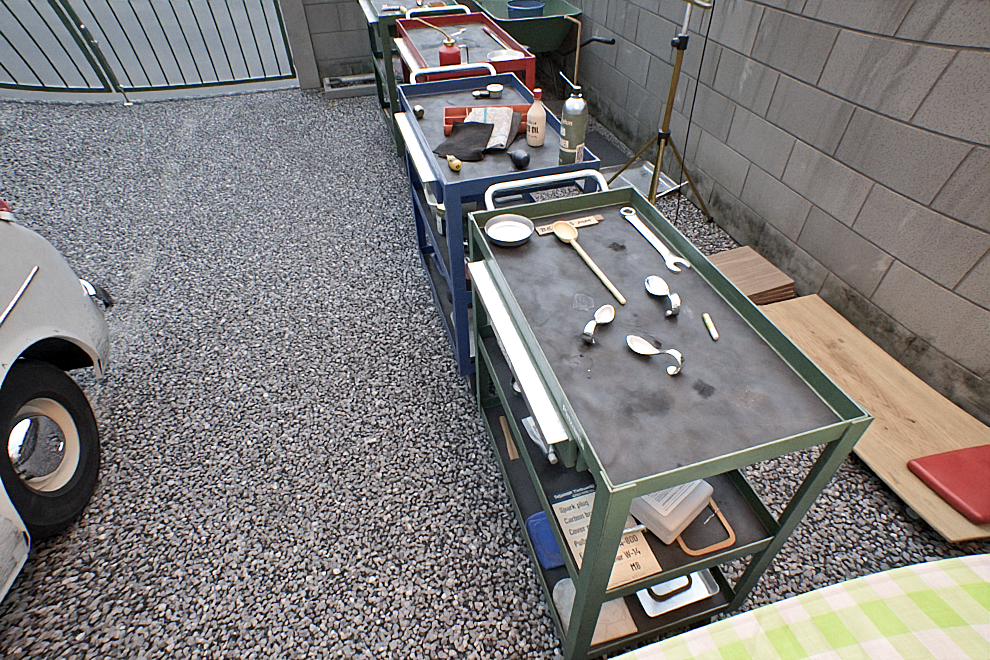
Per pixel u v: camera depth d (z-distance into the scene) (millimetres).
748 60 2383
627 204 1357
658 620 1264
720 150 2674
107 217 2937
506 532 1596
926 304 1852
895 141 1846
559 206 1316
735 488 1166
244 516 1639
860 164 1972
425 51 2329
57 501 1529
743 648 712
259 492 1701
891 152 1863
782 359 954
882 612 750
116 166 3394
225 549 1570
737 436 834
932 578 786
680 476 758
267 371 2086
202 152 3534
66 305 1638
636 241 1234
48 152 3513
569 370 939
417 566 1522
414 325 2267
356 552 1559
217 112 4044
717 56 2563
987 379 1750
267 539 1586
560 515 1123
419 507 1654
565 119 1395
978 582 788
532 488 1518
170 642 1395
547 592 1274
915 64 1768
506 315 1064
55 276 1621
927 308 1852
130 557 1562
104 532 1620
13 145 3543
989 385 1750
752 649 712
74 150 3536
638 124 3348
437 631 1402
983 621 756
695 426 849
